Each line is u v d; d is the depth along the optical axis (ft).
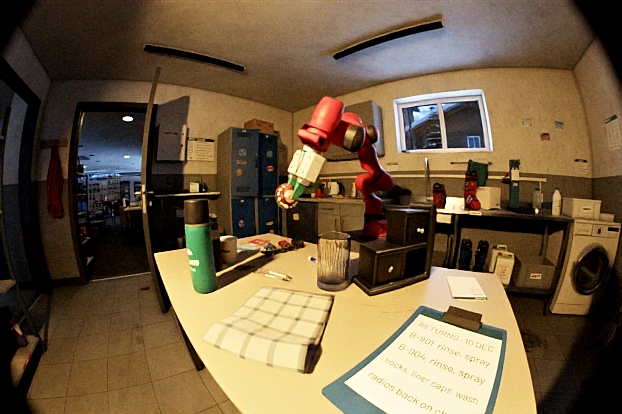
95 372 1.305
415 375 0.601
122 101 4.757
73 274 3.580
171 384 1.950
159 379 1.952
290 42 4.828
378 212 3.753
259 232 8.438
